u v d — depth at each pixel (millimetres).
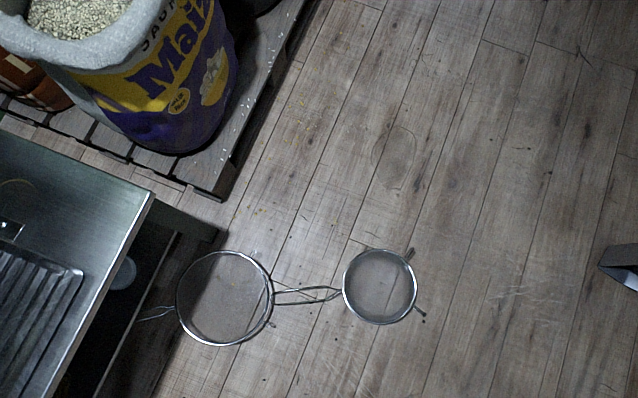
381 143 991
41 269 480
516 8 1084
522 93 1028
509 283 918
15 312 468
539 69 1044
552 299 911
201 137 798
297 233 938
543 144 997
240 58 900
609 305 910
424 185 968
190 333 817
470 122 1007
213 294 899
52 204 522
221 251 861
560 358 883
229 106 873
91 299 496
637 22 1078
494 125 1006
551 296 913
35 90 769
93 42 467
